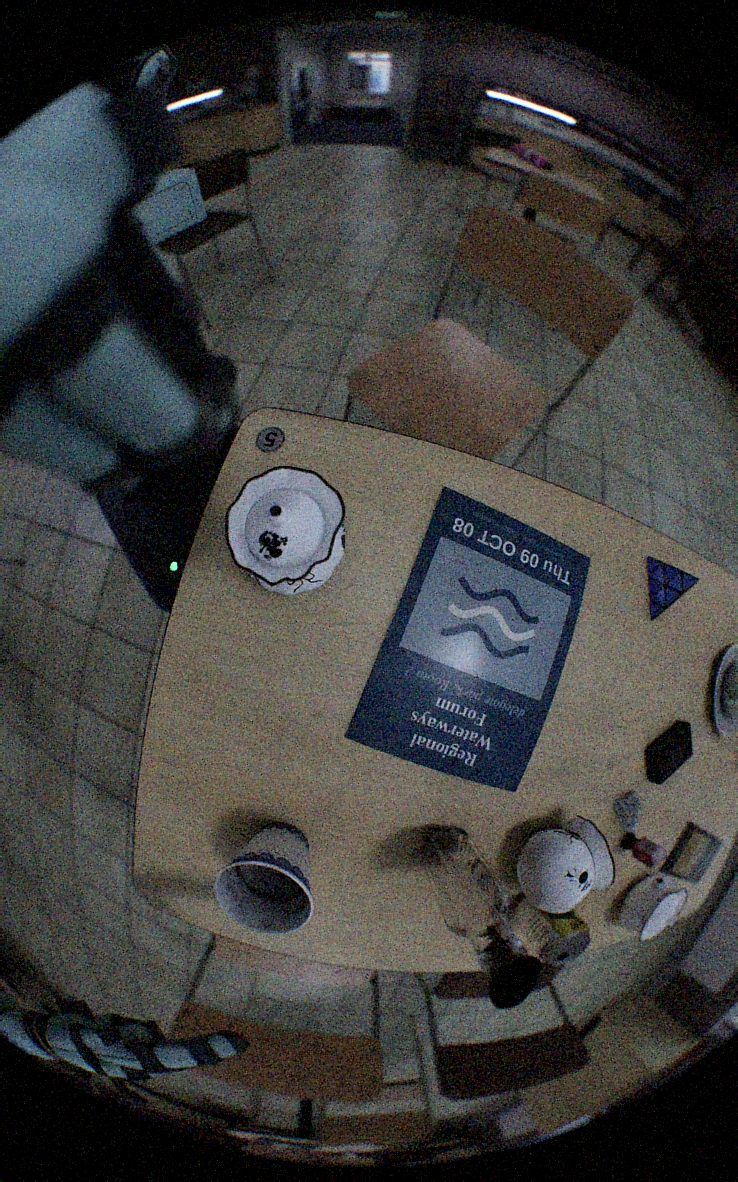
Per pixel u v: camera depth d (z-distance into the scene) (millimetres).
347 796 340
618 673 376
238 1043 81
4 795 873
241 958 505
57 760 952
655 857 260
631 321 1528
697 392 1464
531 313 1426
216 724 346
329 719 354
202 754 339
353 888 319
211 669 356
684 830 333
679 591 349
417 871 326
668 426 1359
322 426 411
